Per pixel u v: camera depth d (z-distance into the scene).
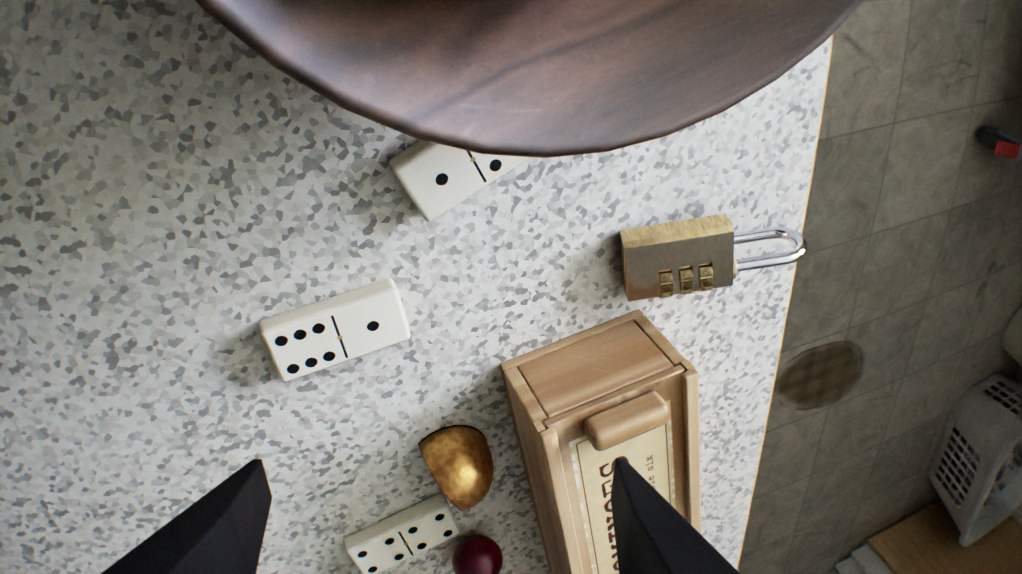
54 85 0.187
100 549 0.275
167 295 0.232
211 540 0.102
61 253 0.212
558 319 0.299
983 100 1.426
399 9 0.168
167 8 0.189
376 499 0.316
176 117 0.205
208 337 0.245
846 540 2.252
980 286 1.783
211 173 0.217
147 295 0.230
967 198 1.570
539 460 0.288
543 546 0.379
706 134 0.277
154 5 0.187
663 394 0.283
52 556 0.268
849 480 2.036
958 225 1.608
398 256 0.256
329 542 0.319
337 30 0.156
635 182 0.277
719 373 0.356
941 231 1.593
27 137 0.191
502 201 0.260
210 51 0.199
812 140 0.298
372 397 0.285
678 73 0.192
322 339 0.252
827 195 1.392
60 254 0.212
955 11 1.269
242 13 0.140
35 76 0.183
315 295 0.252
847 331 1.649
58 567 0.272
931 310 1.742
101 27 0.184
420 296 0.268
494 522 0.353
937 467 2.165
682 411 0.293
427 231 0.255
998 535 2.206
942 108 1.389
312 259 0.244
